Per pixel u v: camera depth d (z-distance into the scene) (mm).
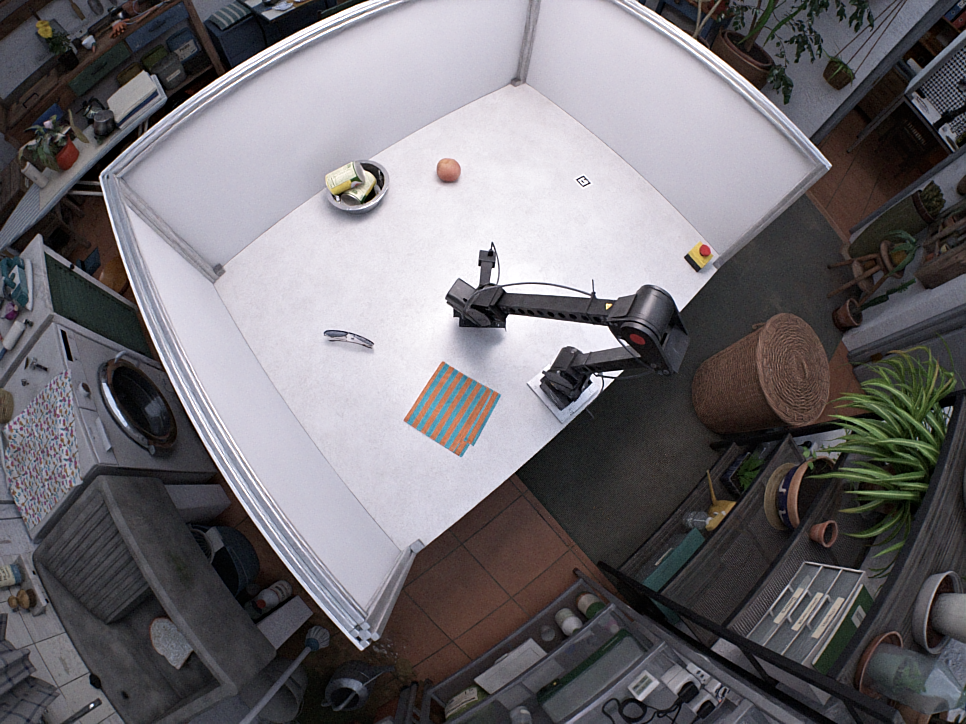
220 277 1202
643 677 764
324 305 1189
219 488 1671
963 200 1177
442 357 1165
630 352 727
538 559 1693
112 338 1448
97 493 876
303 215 1261
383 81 1051
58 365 958
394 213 1269
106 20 1411
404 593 1636
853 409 1907
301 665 1513
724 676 557
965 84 1305
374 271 1219
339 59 876
